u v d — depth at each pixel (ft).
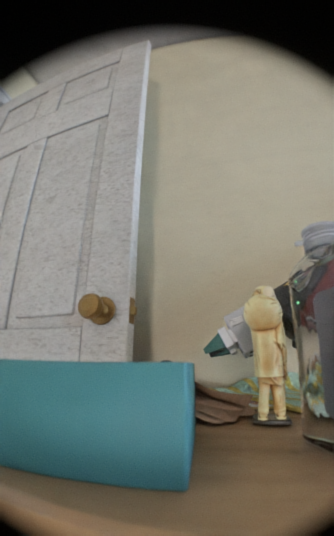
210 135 2.736
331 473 0.358
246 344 1.061
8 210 2.323
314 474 0.365
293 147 2.422
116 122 2.185
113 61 2.589
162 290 2.383
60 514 0.270
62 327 1.762
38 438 0.384
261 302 0.753
